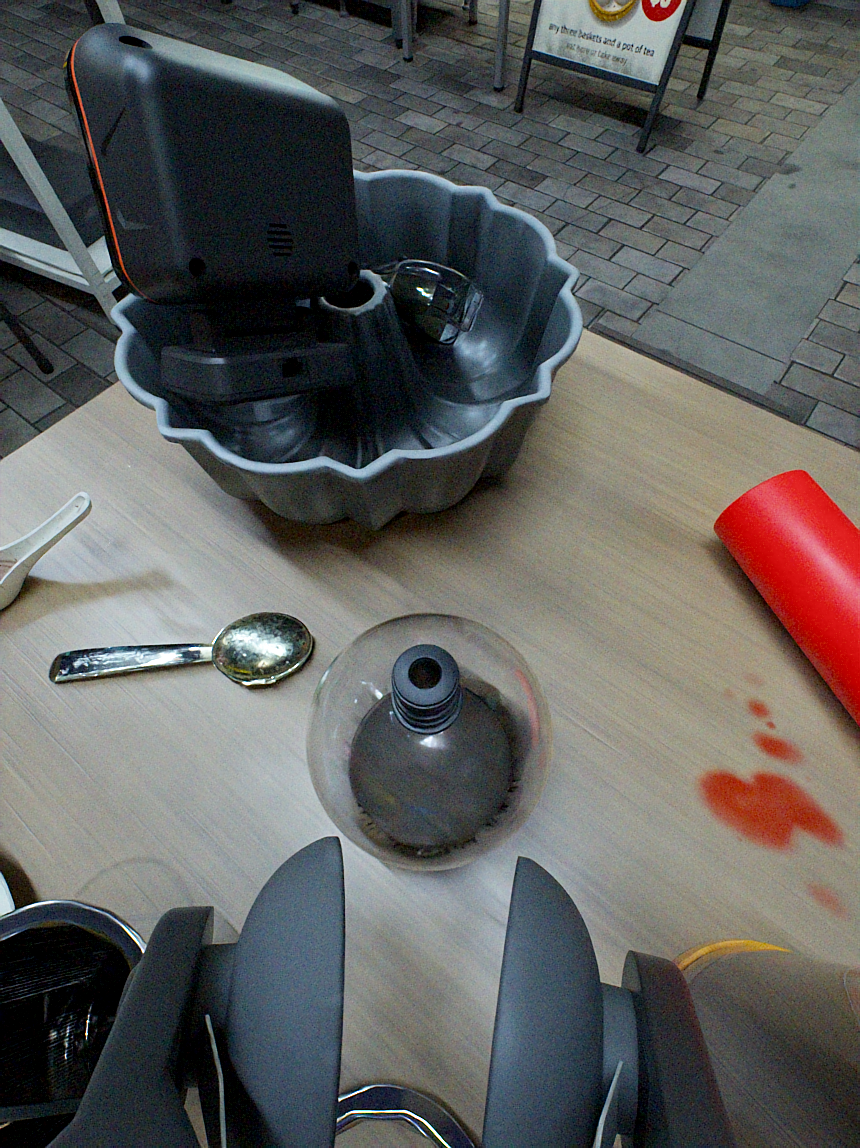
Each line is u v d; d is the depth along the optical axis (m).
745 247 1.763
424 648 0.172
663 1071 0.058
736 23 2.618
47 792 0.277
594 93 2.310
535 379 0.290
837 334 1.554
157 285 0.245
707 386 0.411
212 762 0.283
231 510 0.360
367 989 0.236
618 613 0.321
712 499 0.360
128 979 0.071
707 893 0.251
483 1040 0.227
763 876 0.254
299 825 0.268
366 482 0.258
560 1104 0.060
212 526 0.354
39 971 0.198
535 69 2.429
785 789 0.273
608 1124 0.063
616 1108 0.066
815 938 0.243
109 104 0.216
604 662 0.306
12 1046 0.194
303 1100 0.058
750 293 1.649
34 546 0.321
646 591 0.327
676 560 0.338
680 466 0.374
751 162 2.020
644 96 2.293
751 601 0.323
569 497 0.362
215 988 0.070
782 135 2.113
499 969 0.239
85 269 1.434
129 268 0.252
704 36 2.106
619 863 0.258
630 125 2.172
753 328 1.572
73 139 2.157
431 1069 0.223
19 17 2.733
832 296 1.638
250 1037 0.062
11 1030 0.193
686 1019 0.065
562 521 0.353
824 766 0.278
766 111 2.203
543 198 1.925
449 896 0.252
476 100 2.297
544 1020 0.062
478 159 2.062
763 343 1.540
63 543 0.349
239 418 0.395
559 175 1.998
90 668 0.302
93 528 0.355
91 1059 0.226
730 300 1.635
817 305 1.617
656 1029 0.063
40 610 0.326
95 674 0.299
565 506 0.359
